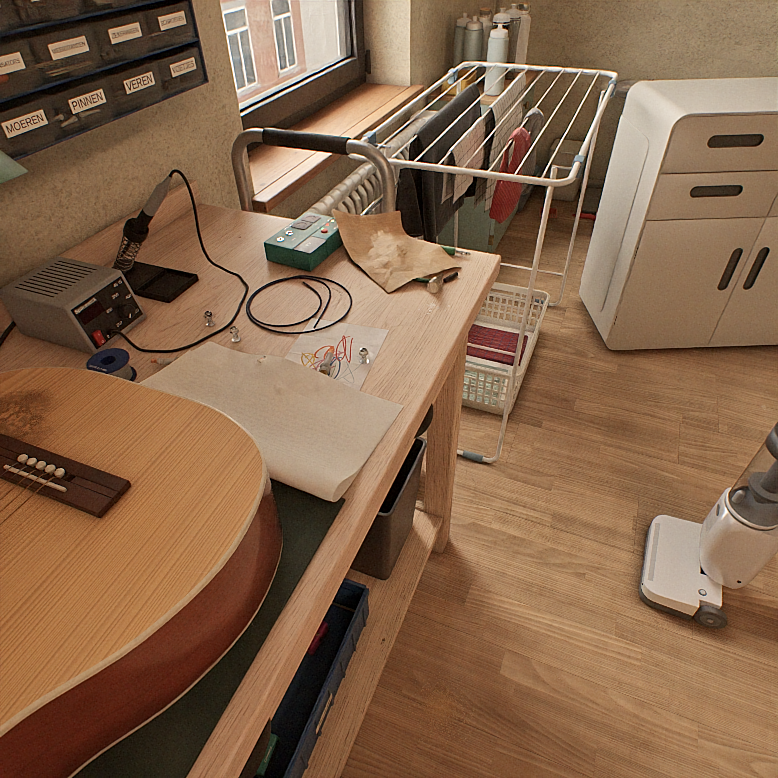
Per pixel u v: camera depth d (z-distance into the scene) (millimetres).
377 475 634
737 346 2218
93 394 578
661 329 2131
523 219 3101
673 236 1871
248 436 529
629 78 2950
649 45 2830
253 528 469
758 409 1952
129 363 795
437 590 1471
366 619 1230
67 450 520
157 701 438
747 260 1941
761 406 1963
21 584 419
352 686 1137
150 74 858
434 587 1478
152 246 1060
